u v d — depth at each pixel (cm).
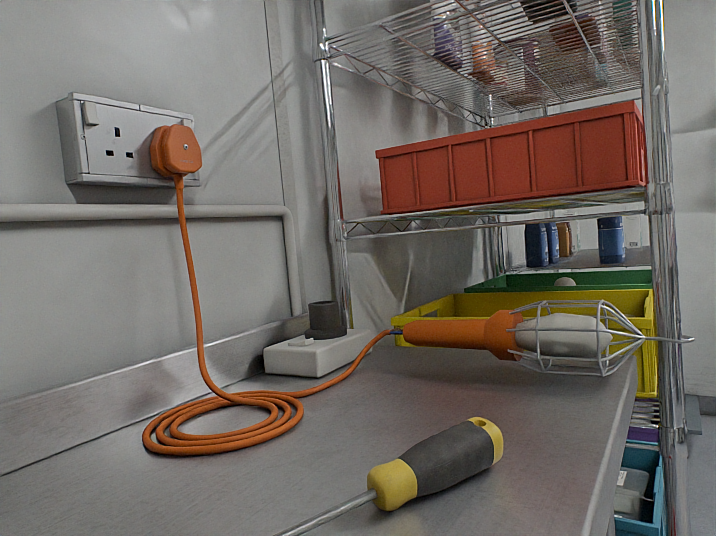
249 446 44.0
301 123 85.0
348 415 49.7
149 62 60.6
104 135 51.8
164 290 61.0
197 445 44.4
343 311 87.1
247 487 36.8
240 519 32.5
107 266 55.0
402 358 70.2
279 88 80.3
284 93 81.3
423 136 126.6
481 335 60.7
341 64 96.3
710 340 260.1
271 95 79.0
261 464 40.4
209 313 66.6
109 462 43.5
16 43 48.3
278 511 33.1
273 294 77.3
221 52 70.5
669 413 63.3
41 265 49.3
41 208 48.0
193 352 59.7
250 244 73.6
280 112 80.3
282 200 80.0
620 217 155.8
